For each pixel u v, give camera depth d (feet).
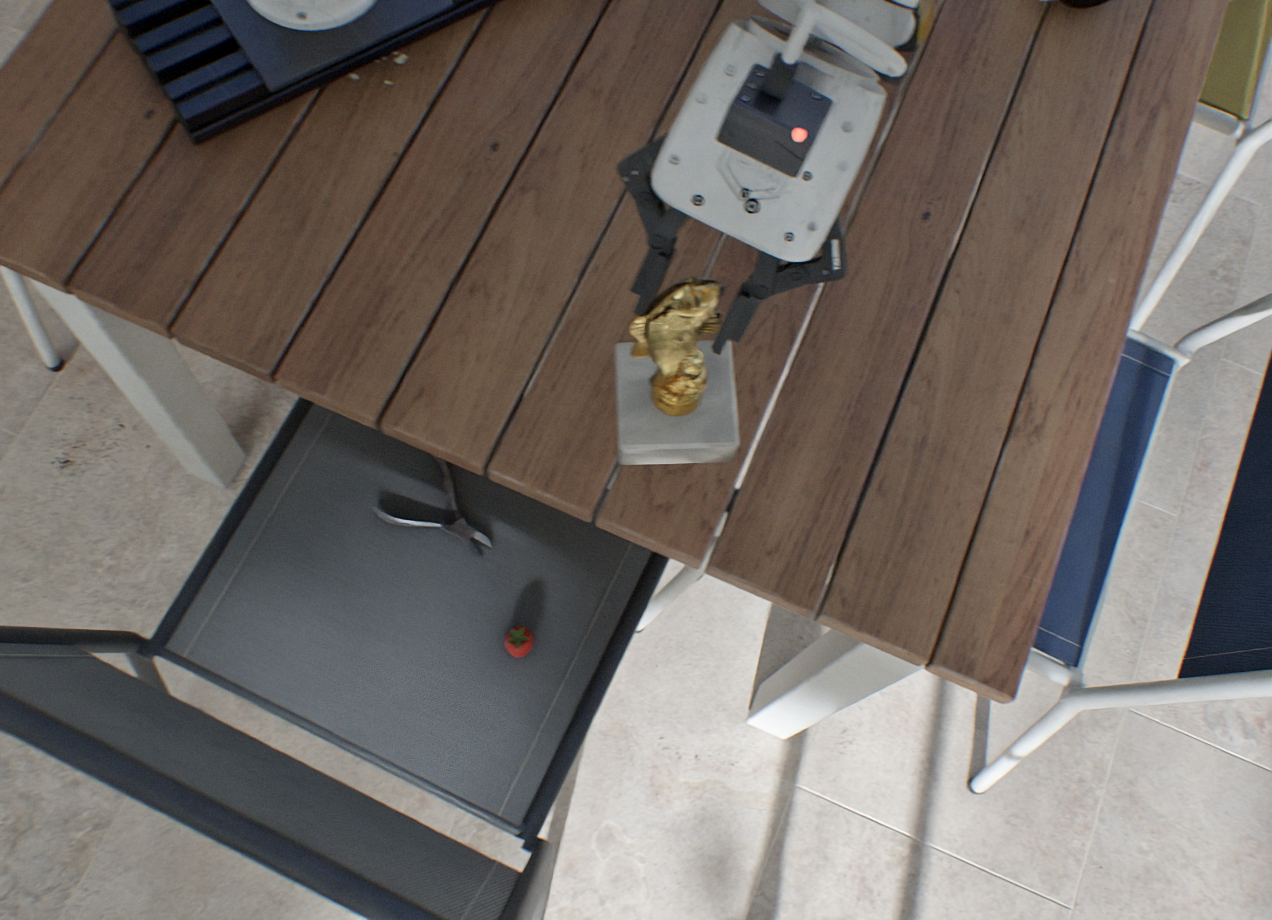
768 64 1.940
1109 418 4.343
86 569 5.337
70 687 2.860
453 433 3.064
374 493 4.035
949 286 3.316
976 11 3.652
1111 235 3.411
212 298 3.144
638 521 3.019
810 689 4.239
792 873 5.112
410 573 3.954
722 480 3.073
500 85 3.436
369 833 2.859
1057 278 3.354
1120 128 3.541
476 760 3.775
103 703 2.861
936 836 5.207
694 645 5.417
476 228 3.272
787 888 5.089
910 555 3.040
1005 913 5.118
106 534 5.397
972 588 3.022
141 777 2.383
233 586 3.904
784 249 2.063
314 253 3.210
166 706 3.160
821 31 1.866
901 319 3.270
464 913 2.554
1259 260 6.339
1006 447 3.165
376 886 2.359
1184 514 5.810
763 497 3.065
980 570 3.040
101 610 5.280
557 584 3.973
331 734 3.781
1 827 4.949
